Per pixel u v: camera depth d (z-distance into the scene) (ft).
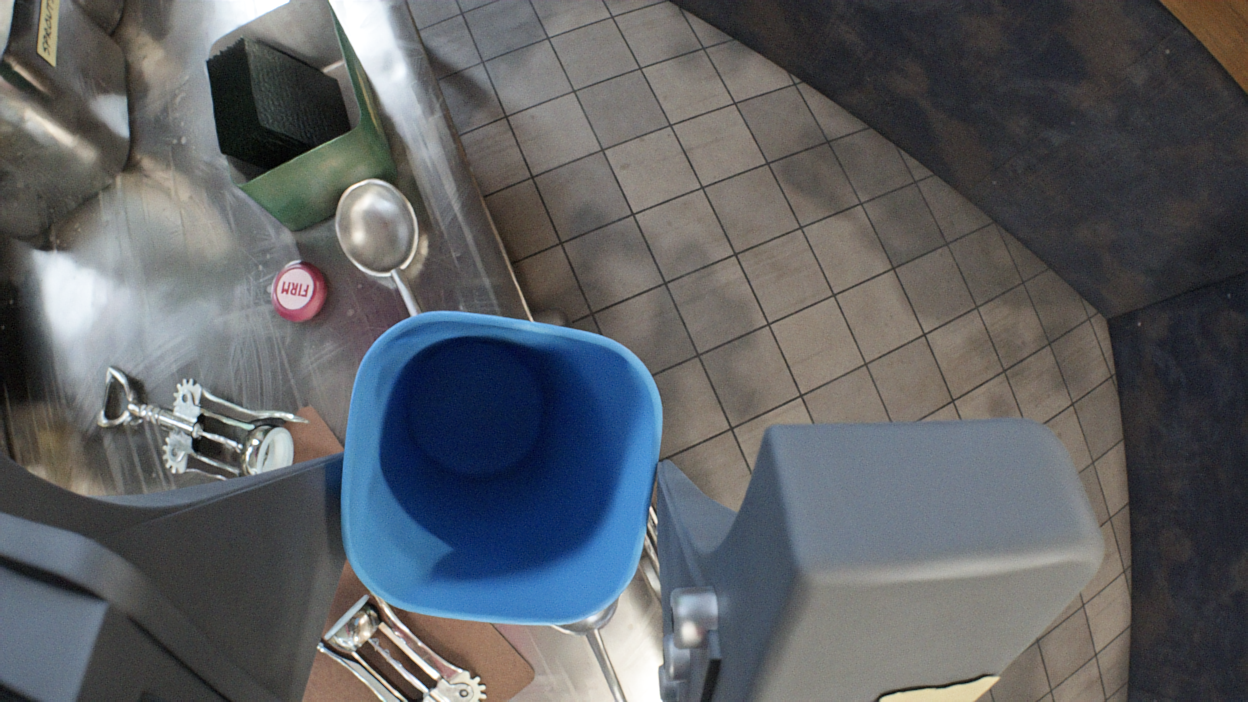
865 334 4.453
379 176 1.301
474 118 4.543
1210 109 2.458
